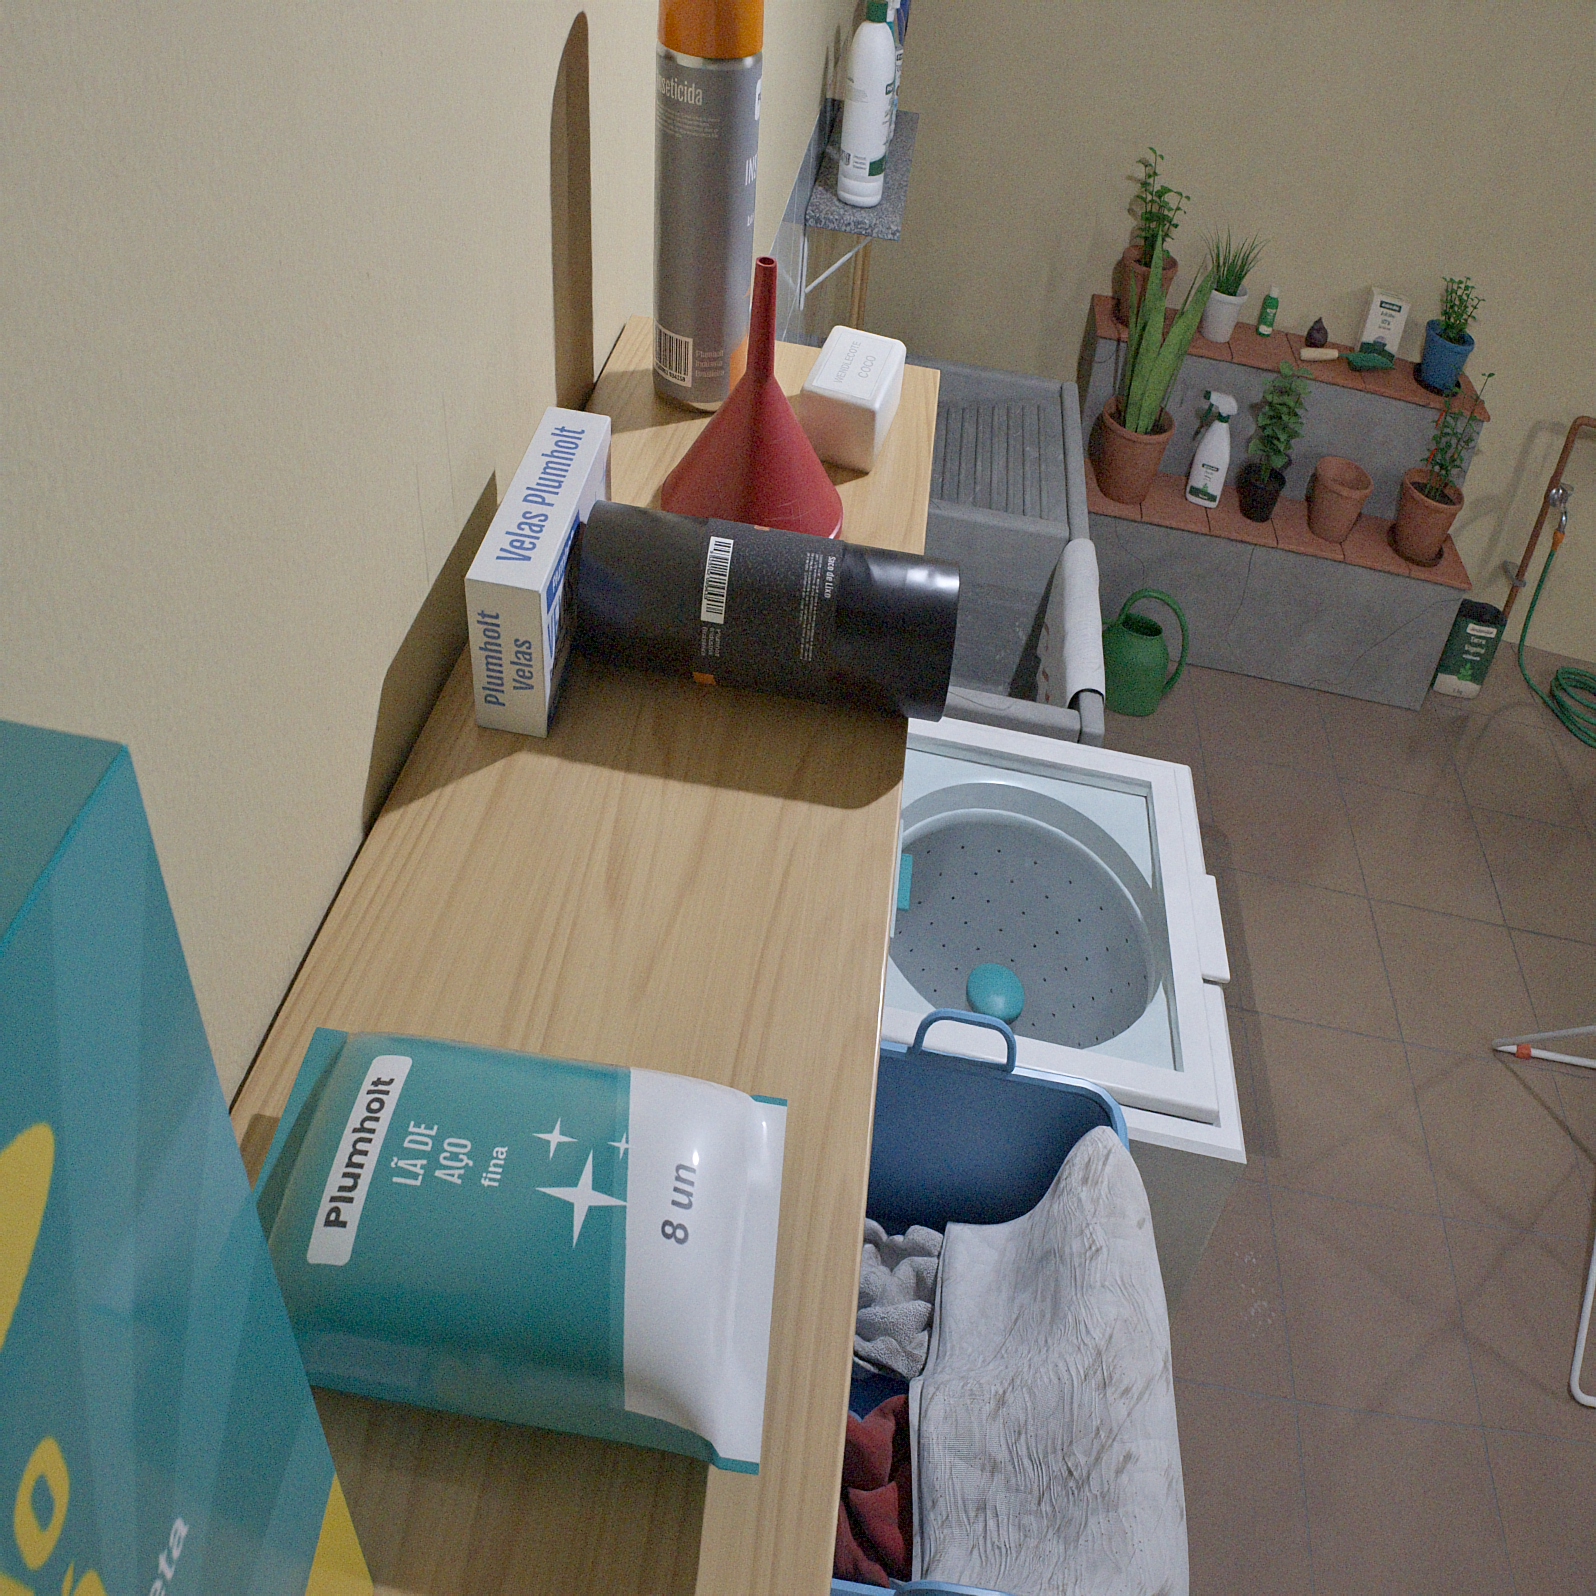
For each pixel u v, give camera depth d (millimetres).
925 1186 1304
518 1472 366
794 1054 476
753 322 667
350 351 467
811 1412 386
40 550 303
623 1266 364
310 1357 354
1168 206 3280
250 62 366
